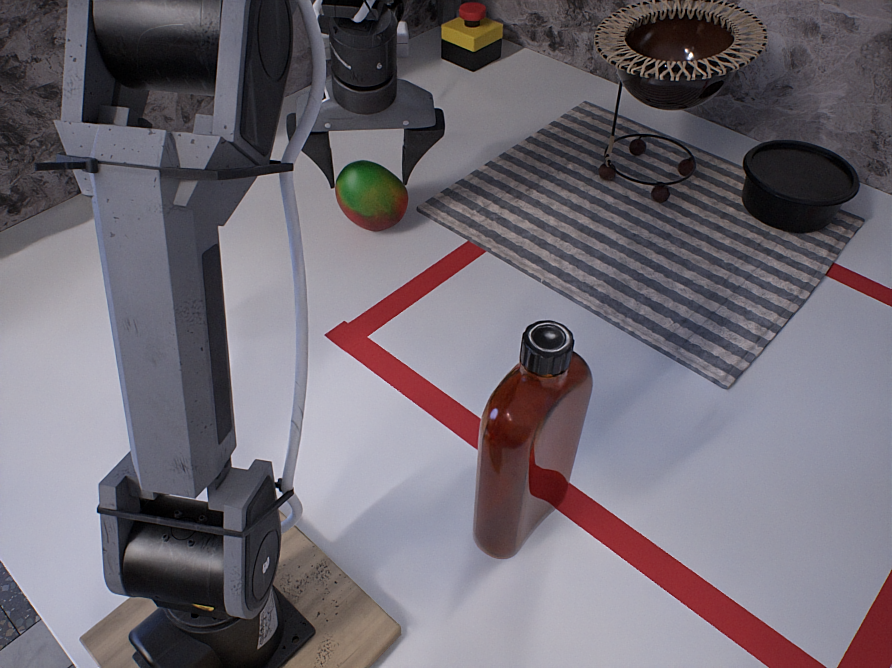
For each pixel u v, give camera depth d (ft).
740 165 3.084
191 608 1.406
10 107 2.565
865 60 2.746
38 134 2.687
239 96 1.012
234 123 1.010
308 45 3.411
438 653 1.702
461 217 2.807
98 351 2.345
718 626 1.746
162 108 3.013
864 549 1.884
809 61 2.888
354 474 2.035
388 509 1.961
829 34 2.783
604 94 3.488
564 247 2.688
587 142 3.174
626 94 3.490
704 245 2.700
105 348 2.354
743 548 1.886
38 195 2.805
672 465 2.059
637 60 2.481
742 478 2.030
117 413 2.176
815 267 2.618
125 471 1.297
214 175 1.000
